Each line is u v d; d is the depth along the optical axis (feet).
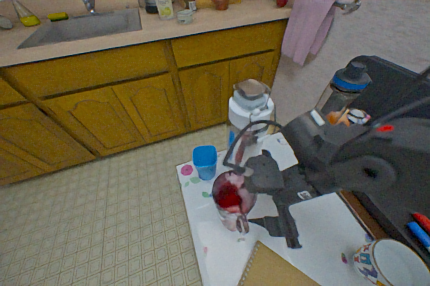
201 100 4.024
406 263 0.914
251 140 0.945
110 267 3.034
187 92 3.680
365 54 2.308
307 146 0.708
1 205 3.880
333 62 2.770
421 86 1.719
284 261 1.087
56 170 4.414
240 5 3.410
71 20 3.161
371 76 2.109
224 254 1.145
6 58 2.199
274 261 1.089
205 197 1.410
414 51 1.859
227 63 3.489
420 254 0.970
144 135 4.191
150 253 3.148
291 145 0.770
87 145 3.888
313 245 1.158
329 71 2.884
